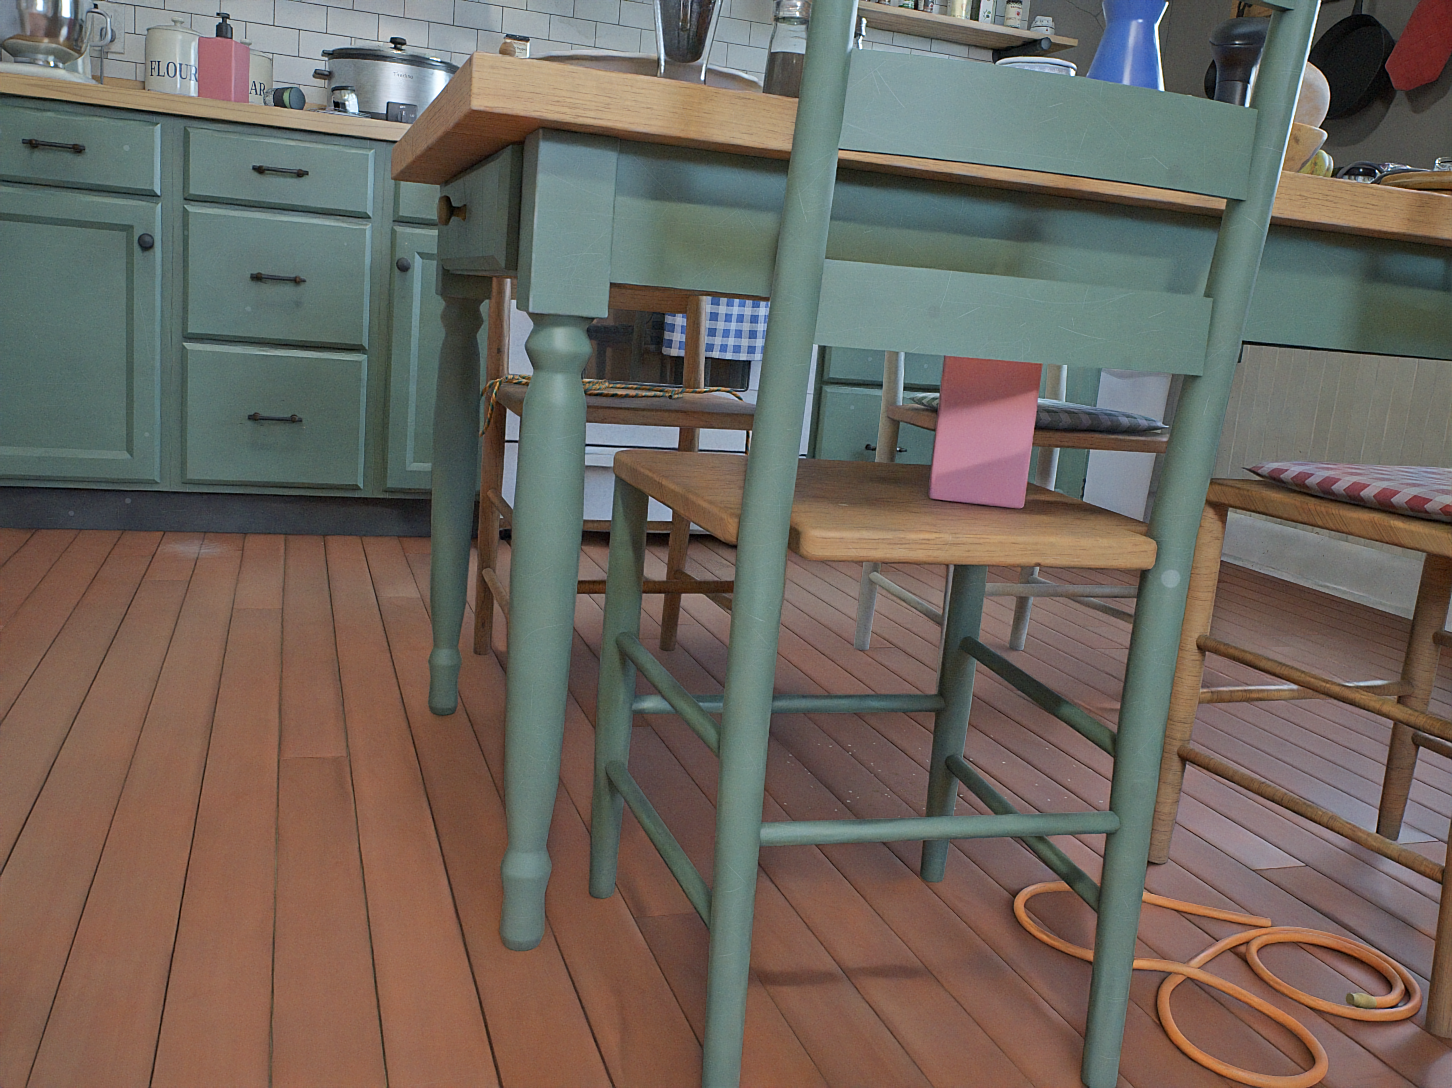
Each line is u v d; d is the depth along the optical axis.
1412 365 3.011
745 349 2.908
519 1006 1.047
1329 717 2.098
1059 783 1.679
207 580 2.349
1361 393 3.152
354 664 1.923
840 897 1.293
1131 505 3.751
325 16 3.127
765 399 0.818
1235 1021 1.122
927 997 1.116
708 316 2.864
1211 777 1.756
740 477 1.060
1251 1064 1.056
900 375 2.158
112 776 1.434
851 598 2.672
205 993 1.026
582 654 2.082
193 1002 1.012
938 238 1.115
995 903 1.311
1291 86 0.839
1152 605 0.942
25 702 1.642
